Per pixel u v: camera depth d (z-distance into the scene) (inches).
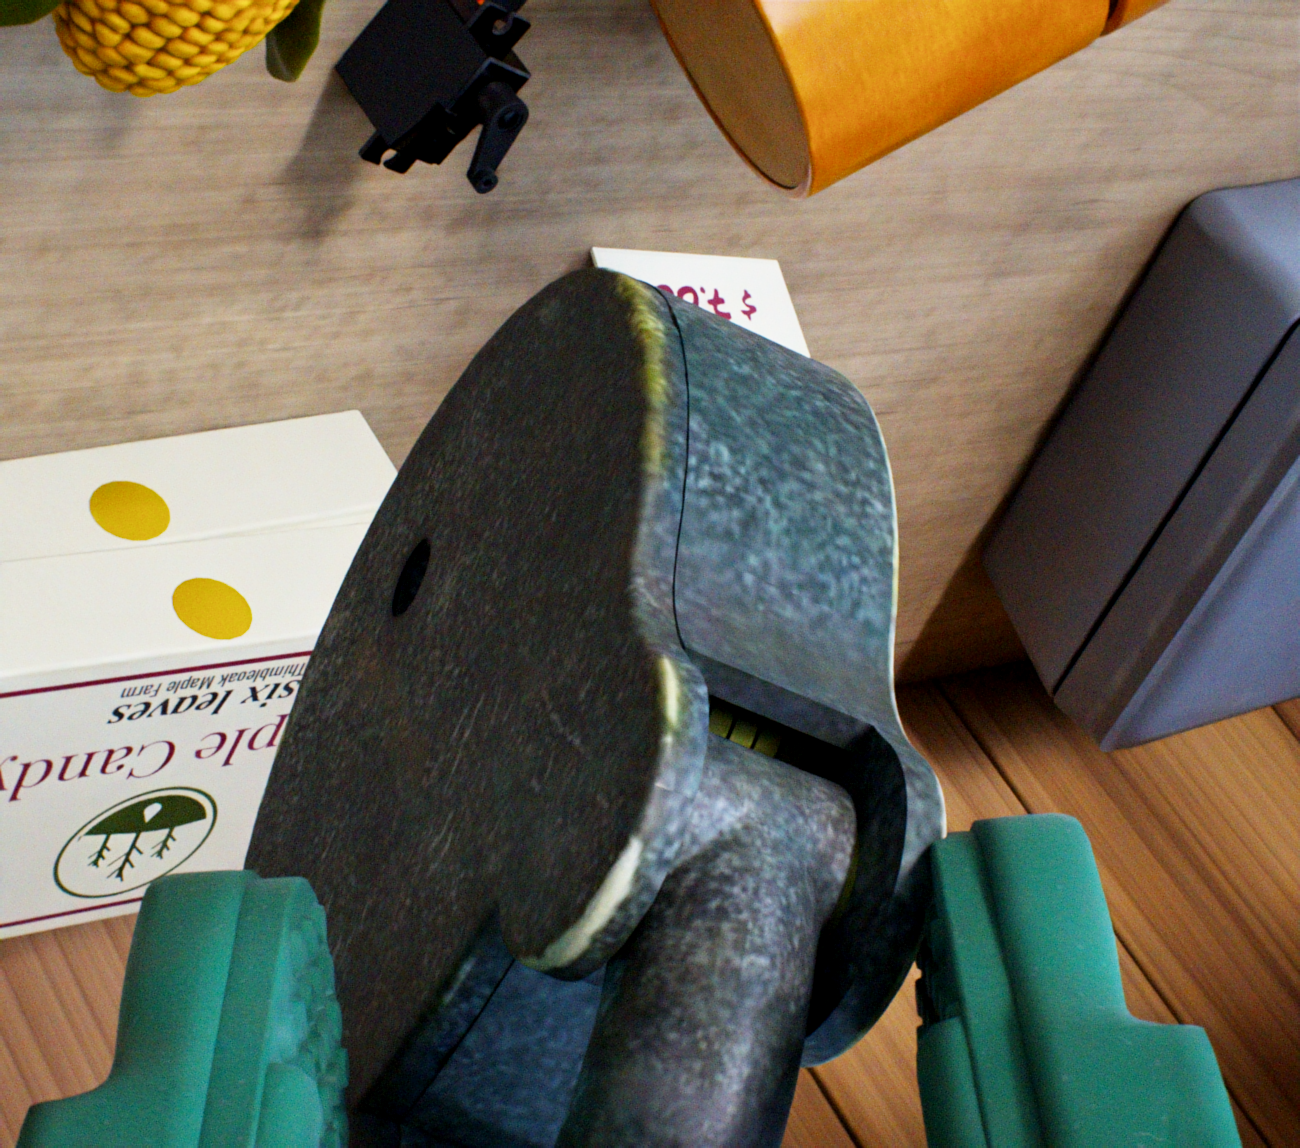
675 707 6.92
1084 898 6.81
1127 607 31.67
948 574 34.14
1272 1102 33.41
